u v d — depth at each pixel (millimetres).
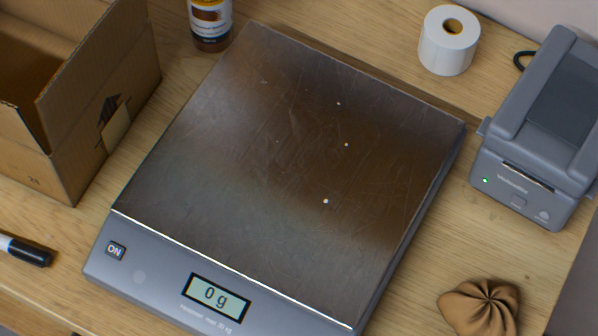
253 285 846
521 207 987
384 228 895
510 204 993
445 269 964
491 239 993
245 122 894
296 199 879
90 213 869
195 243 831
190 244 829
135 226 831
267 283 838
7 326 1421
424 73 1050
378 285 884
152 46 878
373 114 941
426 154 941
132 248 829
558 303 1776
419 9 1085
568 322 1837
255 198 866
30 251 818
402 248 909
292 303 851
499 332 921
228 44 981
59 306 826
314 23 1033
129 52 831
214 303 837
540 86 924
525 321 968
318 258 863
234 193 862
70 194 841
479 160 945
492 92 1068
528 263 996
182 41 973
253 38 933
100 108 824
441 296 934
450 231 982
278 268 847
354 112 935
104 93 818
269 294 847
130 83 867
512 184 955
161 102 938
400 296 937
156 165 848
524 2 1066
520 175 930
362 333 910
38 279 828
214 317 838
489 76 1076
